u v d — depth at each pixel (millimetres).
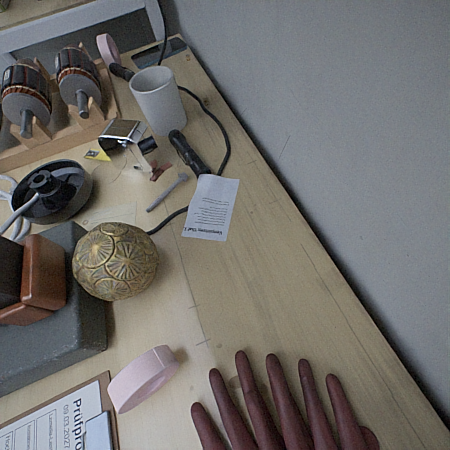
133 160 425
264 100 380
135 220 406
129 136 381
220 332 304
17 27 632
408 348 278
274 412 258
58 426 278
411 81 156
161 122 464
